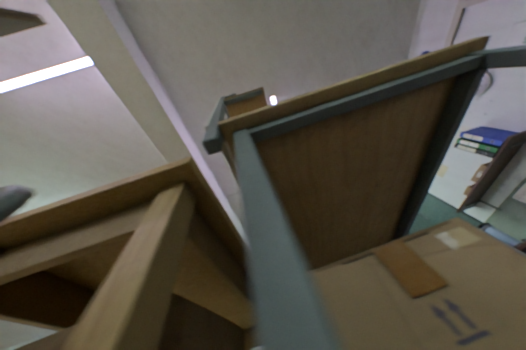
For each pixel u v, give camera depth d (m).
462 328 0.149
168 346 0.247
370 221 0.789
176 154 1.873
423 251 0.208
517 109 1.497
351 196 0.648
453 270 0.185
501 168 1.683
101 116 1.804
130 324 0.146
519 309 0.150
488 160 1.797
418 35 2.022
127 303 0.156
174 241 0.245
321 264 0.929
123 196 0.338
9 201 0.107
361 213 0.732
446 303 0.165
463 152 1.985
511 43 1.332
